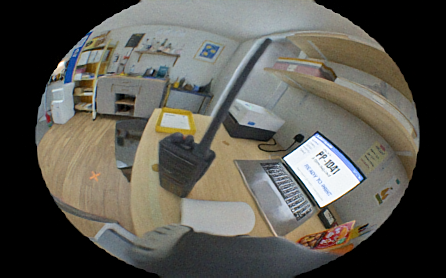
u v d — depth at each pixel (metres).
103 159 0.771
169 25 0.702
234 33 0.958
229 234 0.107
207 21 0.629
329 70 0.238
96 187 0.475
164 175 0.157
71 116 0.700
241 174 0.313
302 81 0.372
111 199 0.491
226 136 0.498
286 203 0.247
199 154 0.118
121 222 0.348
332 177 0.265
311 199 0.274
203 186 0.245
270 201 0.244
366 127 0.248
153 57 1.151
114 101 1.129
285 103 0.666
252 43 1.010
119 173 0.774
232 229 0.109
